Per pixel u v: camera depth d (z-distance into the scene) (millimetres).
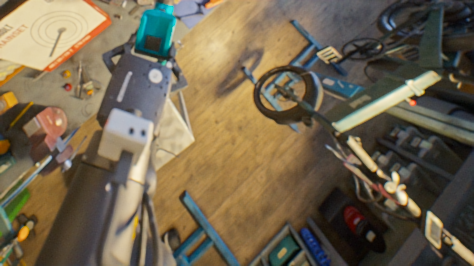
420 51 710
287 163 1443
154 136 184
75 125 720
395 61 776
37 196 1420
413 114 777
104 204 118
